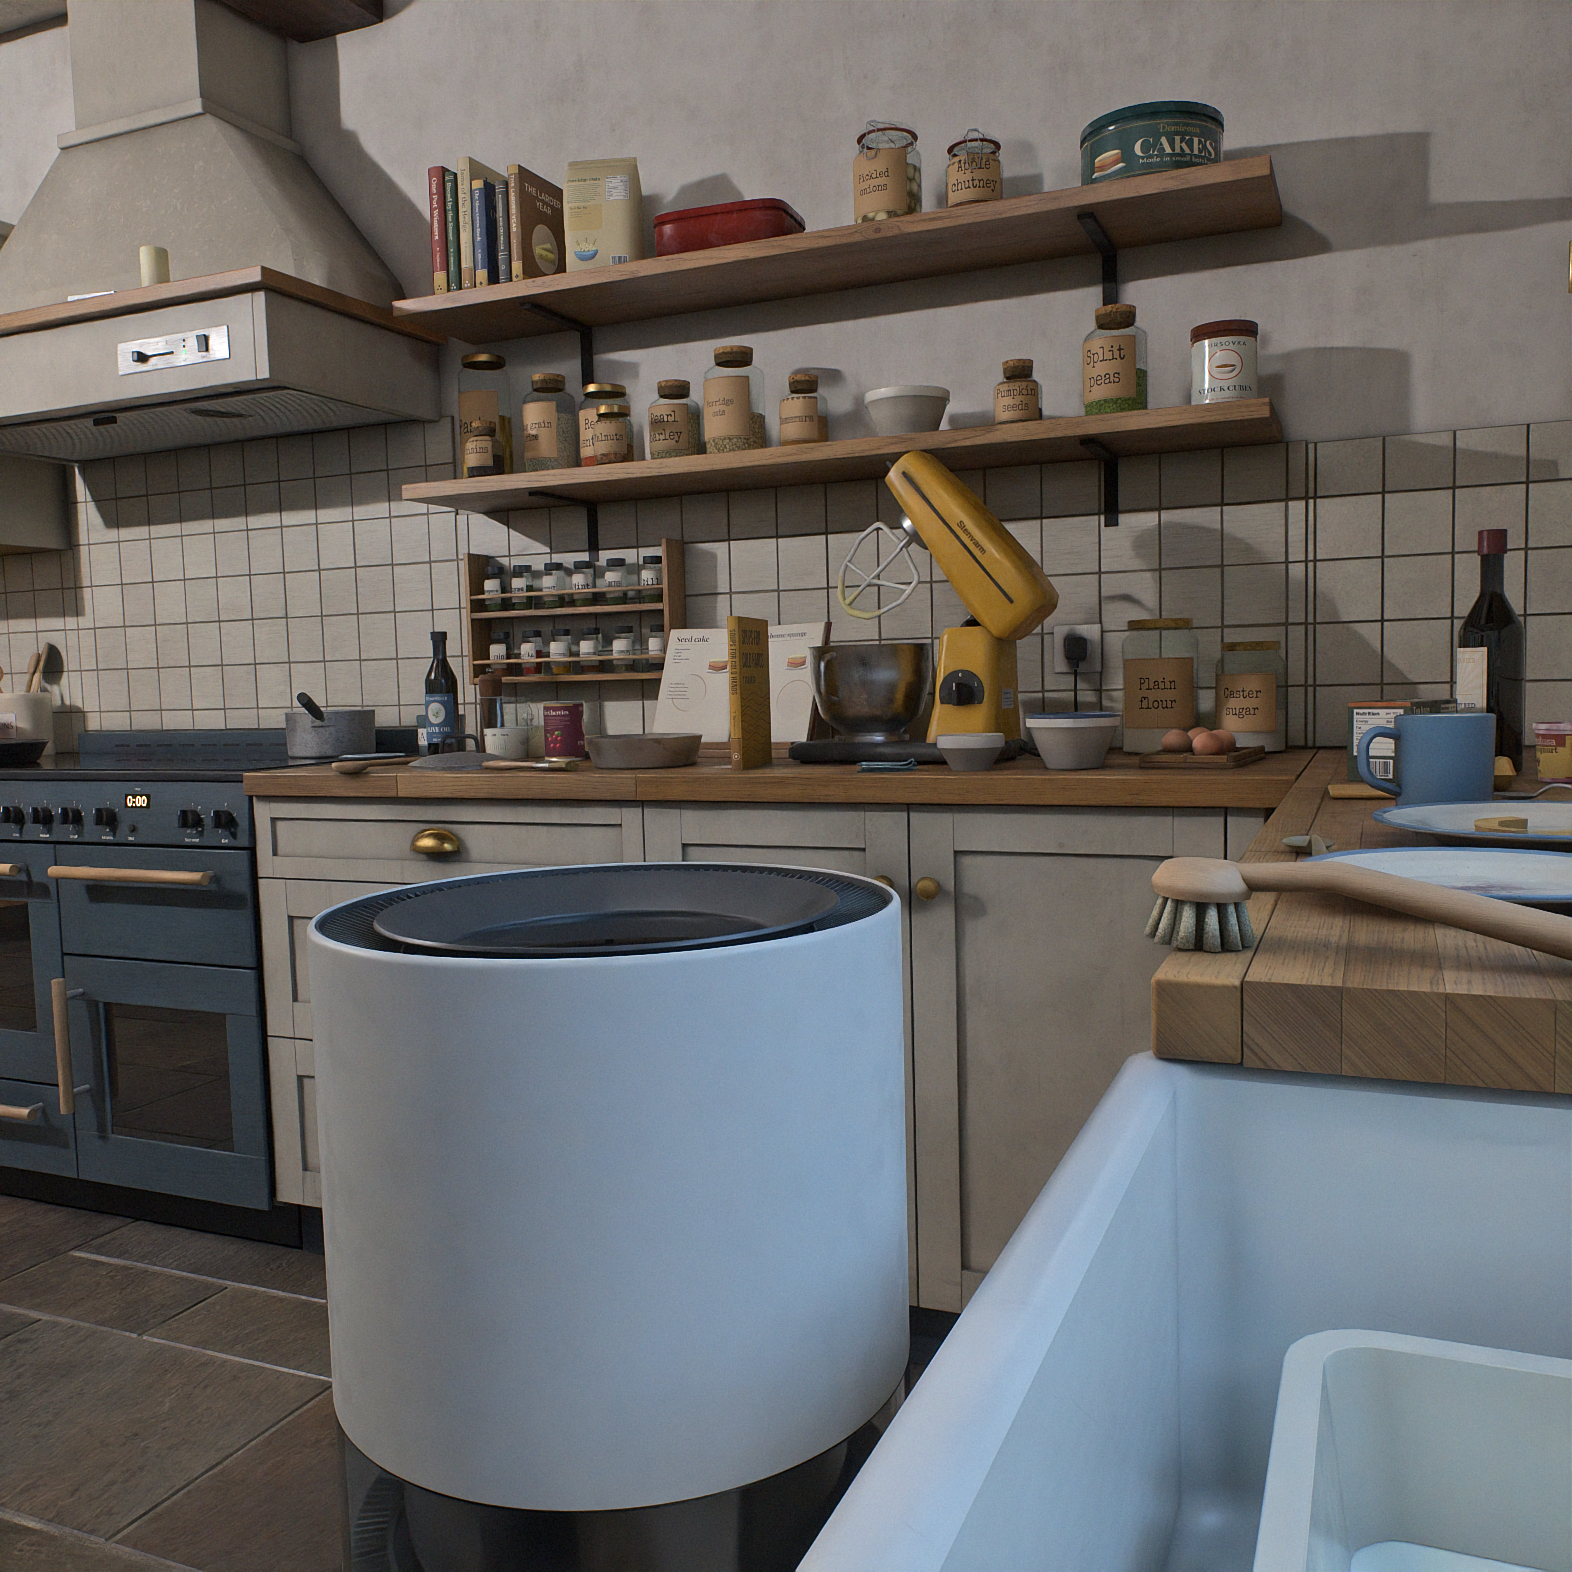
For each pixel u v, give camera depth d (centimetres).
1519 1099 58.4
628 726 280.6
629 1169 45.6
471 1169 46.0
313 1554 167.1
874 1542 28.8
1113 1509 47.6
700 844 210.4
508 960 45.2
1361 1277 61.4
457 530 293.5
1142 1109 57.0
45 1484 183.5
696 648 260.1
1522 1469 53.9
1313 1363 54.9
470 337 281.9
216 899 248.3
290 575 312.5
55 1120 270.5
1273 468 227.4
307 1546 168.7
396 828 233.5
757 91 258.8
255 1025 247.2
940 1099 197.5
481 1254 46.2
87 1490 181.8
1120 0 231.6
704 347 267.7
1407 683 222.4
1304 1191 62.1
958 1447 32.4
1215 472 231.1
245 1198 251.8
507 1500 46.8
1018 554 211.6
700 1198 46.3
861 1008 50.5
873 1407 51.9
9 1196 290.4
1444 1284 60.0
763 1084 47.1
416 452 295.7
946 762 219.4
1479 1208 59.2
